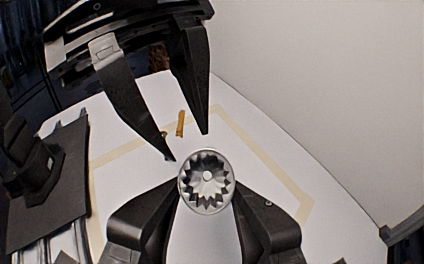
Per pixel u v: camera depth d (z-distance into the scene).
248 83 0.626
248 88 0.636
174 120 0.485
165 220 0.083
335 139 0.376
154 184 0.315
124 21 0.067
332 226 0.282
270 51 0.482
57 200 0.164
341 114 0.340
